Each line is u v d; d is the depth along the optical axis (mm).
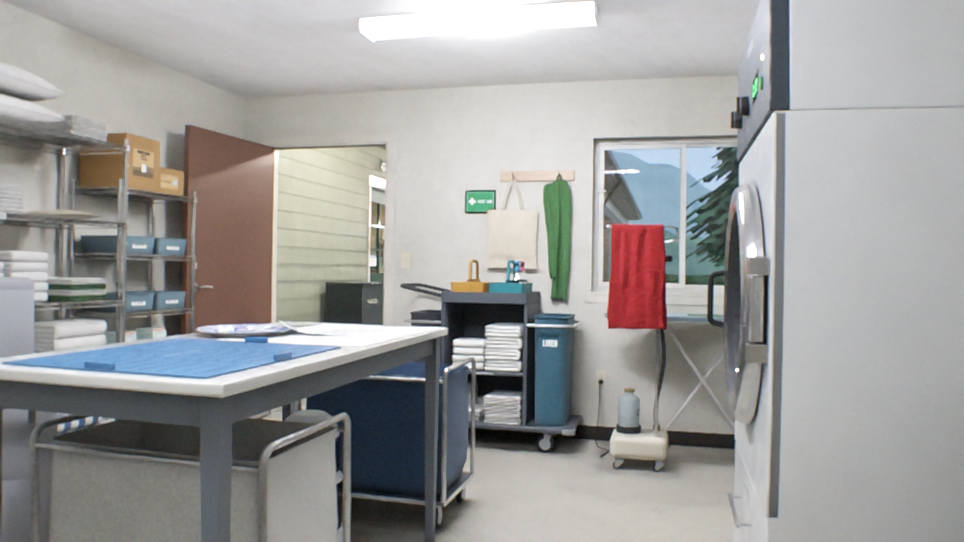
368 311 6916
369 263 8019
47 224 3796
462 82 5062
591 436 4940
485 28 3690
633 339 4882
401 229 5294
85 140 3574
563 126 5007
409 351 2728
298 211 6471
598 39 4056
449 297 4669
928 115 1650
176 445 2314
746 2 3432
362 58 4503
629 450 4158
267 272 5477
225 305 5013
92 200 4115
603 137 4939
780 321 1729
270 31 3988
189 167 4647
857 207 1688
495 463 4301
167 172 4313
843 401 1693
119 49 4291
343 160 7364
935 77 1646
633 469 4203
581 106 4977
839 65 1699
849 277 1691
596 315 4944
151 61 4569
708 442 4750
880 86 1676
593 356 4947
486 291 4746
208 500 1550
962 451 1627
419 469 3175
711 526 3257
